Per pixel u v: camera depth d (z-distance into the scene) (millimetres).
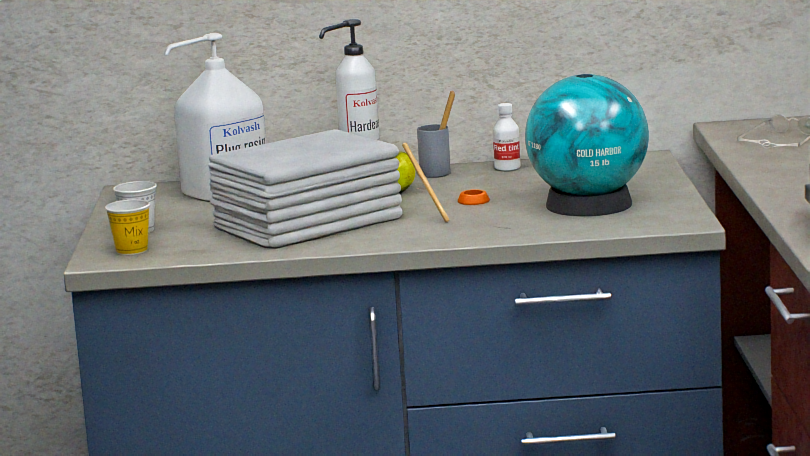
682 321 3461
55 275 4016
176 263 3397
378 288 3428
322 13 3895
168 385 3462
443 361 3466
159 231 3601
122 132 3944
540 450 3515
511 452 3514
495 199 3681
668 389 3493
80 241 3567
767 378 3820
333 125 3954
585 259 3426
